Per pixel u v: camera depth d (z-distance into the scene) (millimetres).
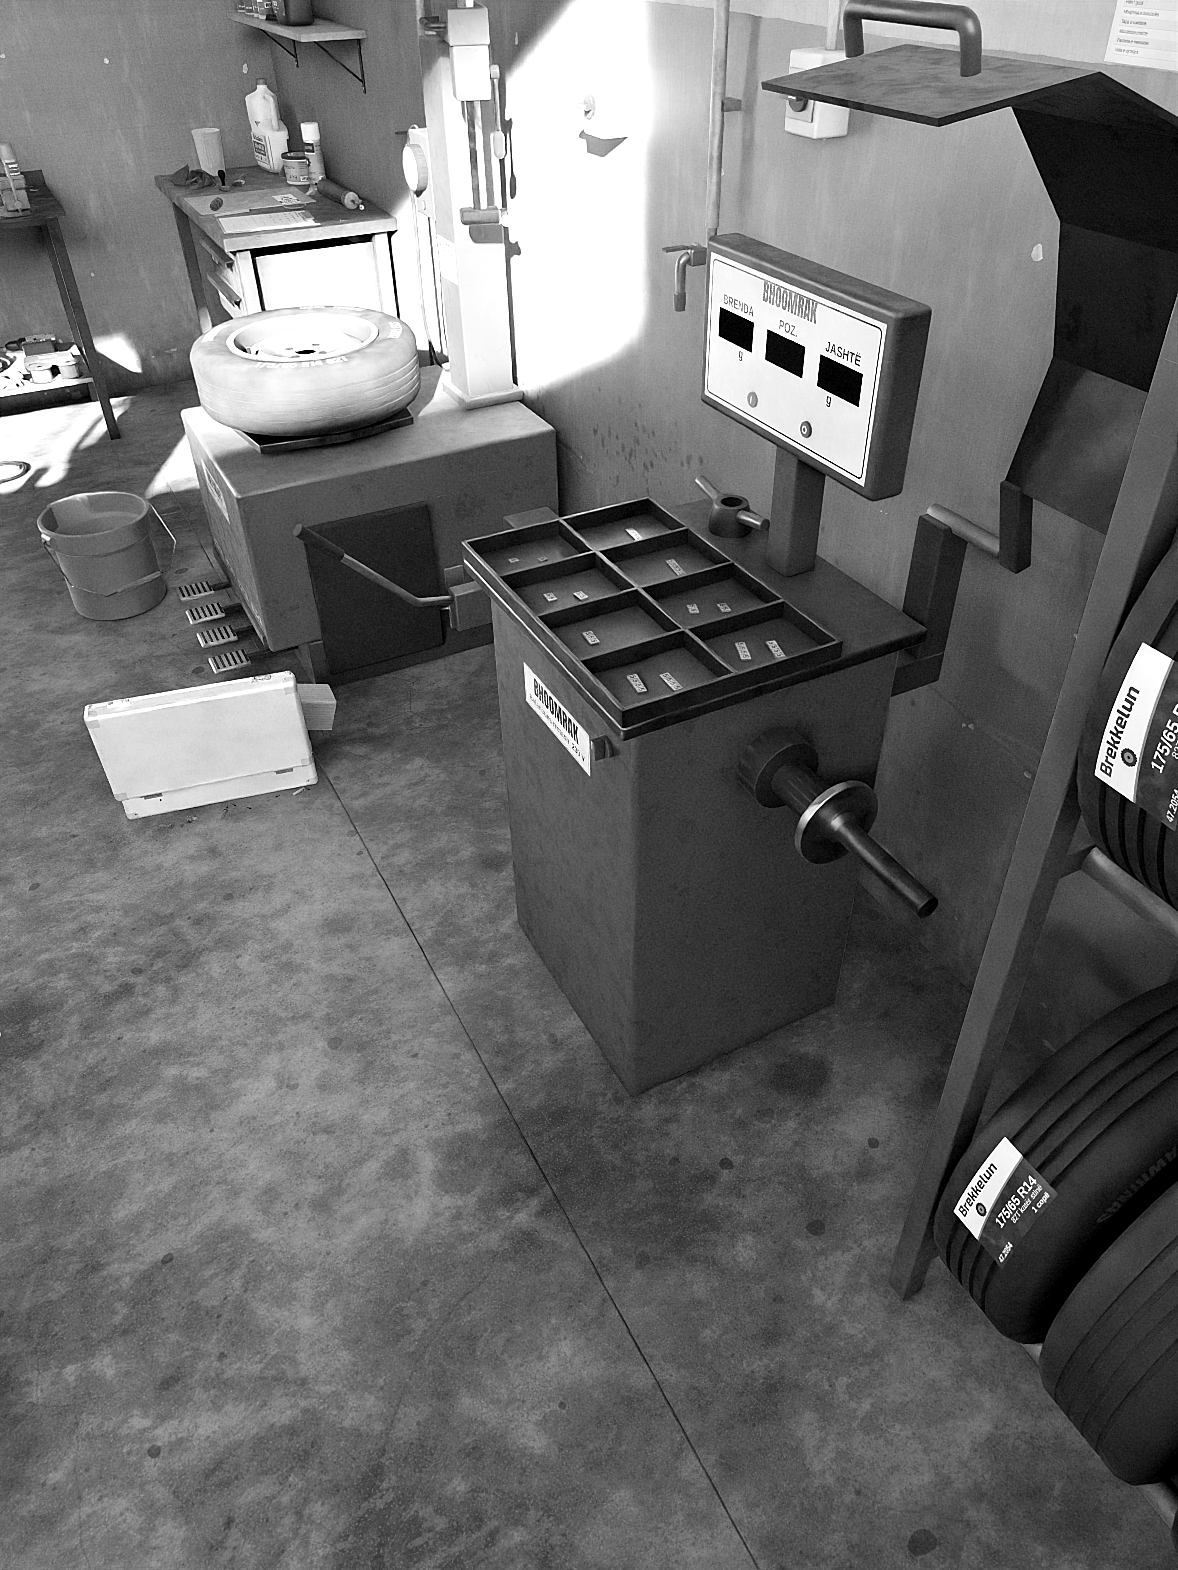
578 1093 2111
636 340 2702
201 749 2610
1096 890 1893
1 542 3918
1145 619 944
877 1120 2059
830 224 1979
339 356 2796
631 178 2505
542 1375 1712
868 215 1890
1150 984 1848
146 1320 1783
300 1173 1985
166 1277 1838
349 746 2970
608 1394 1690
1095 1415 1329
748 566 1881
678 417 2636
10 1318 1788
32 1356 1741
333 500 2875
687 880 1808
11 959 2388
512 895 2527
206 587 3413
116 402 4979
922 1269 1753
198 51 4530
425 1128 2055
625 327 2730
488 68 2523
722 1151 2012
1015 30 1537
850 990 2302
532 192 2950
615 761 1658
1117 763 999
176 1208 1934
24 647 3373
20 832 2710
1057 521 1729
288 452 2950
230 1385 1705
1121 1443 1299
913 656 1885
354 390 2785
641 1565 1518
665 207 2421
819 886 2001
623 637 1707
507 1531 1550
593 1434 1646
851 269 1966
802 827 1577
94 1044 2211
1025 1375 1706
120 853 2648
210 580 3690
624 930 1847
